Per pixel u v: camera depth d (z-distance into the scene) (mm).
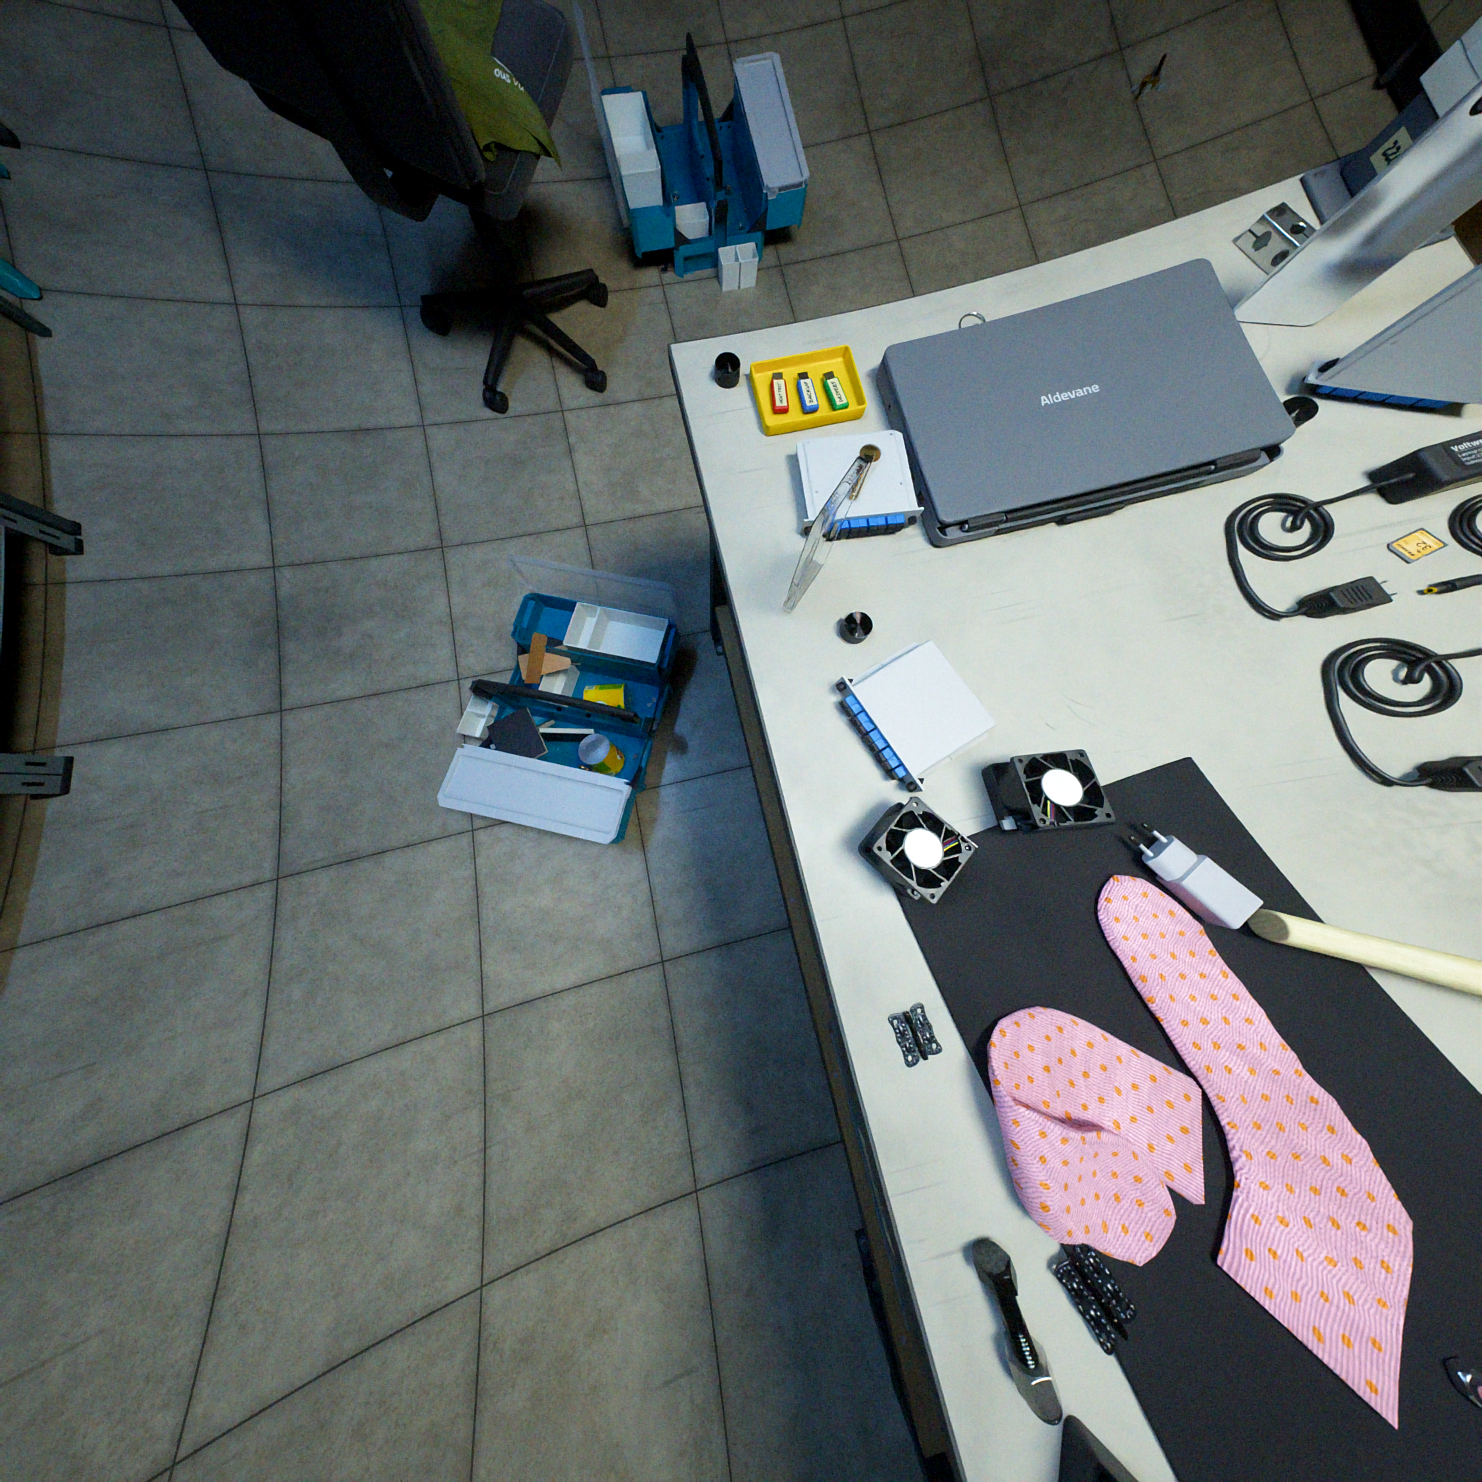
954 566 499
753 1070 1032
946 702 437
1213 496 524
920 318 575
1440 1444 360
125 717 1177
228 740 1169
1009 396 513
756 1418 930
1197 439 502
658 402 1454
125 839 1116
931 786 441
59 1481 921
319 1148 993
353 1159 989
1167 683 473
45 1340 950
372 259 1522
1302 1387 359
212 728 1175
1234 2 1801
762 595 484
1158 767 448
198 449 1349
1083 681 471
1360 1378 356
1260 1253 364
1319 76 1735
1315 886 432
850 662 469
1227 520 515
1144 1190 365
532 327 1499
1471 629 491
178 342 1420
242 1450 921
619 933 1086
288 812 1133
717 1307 953
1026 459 495
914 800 386
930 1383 365
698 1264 963
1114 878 418
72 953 1066
